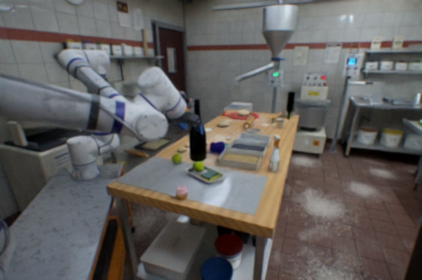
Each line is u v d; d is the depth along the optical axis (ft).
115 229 5.904
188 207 3.461
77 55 4.452
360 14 11.819
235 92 15.711
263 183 4.098
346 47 12.522
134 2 11.007
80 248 3.433
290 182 9.944
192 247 5.068
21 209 7.399
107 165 6.105
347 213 7.959
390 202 8.559
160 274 4.763
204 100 16.788
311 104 12.308
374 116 13.158
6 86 1.651
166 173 4.454
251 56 14.512
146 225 7.378
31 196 6.848
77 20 8.500
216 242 5.046
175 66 15.042
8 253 2.523
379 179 10.187
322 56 13.083
